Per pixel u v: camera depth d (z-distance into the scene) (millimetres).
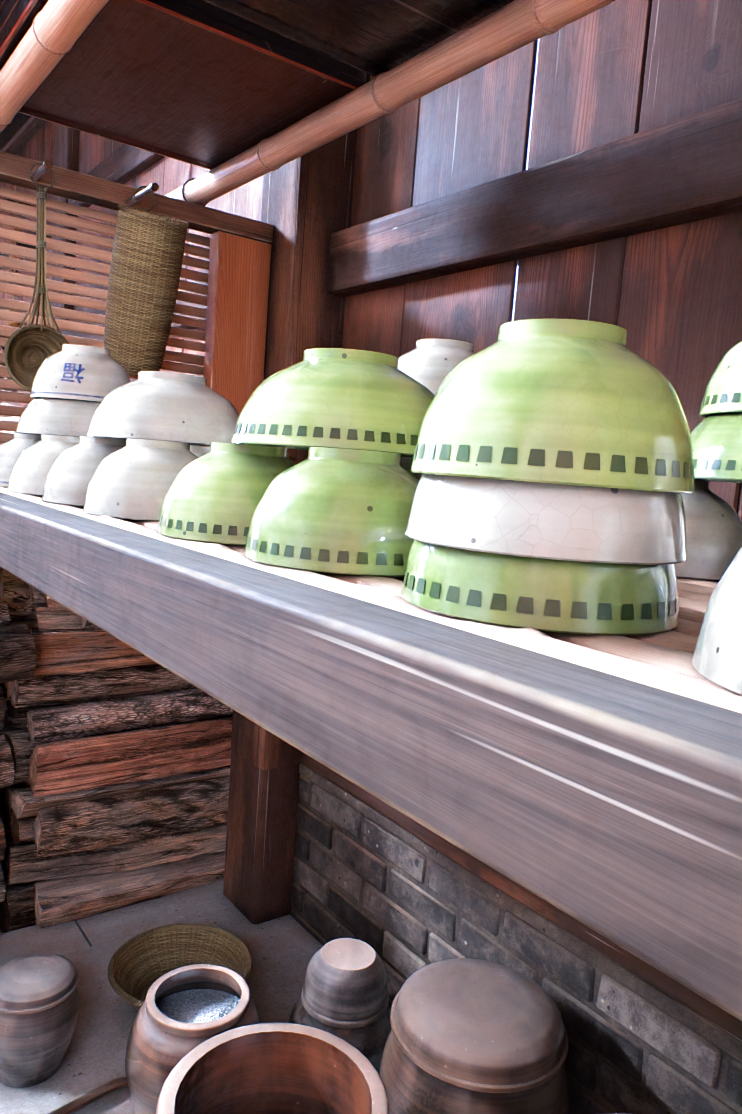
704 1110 1113
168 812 2007
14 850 1858
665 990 1161
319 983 1445
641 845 207
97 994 1649
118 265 1506
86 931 1860
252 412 546
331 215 1794
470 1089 1068
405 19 1061
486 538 336
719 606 269
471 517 340
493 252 1402
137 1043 1249
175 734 2004
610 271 1263
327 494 465
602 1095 1254
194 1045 1224
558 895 229
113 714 1937
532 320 356
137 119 1448
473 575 342
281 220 1795
